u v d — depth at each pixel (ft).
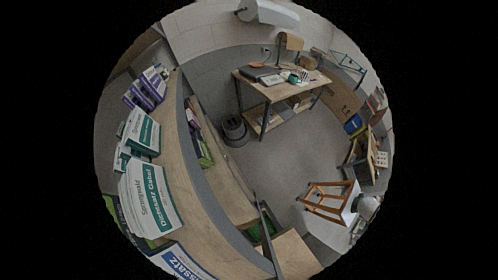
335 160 3.683
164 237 0.173
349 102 2.964
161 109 0.563
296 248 0.594
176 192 0.305
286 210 3.161
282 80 1.956
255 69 2.011
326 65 3.275
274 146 4.427
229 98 3.627
